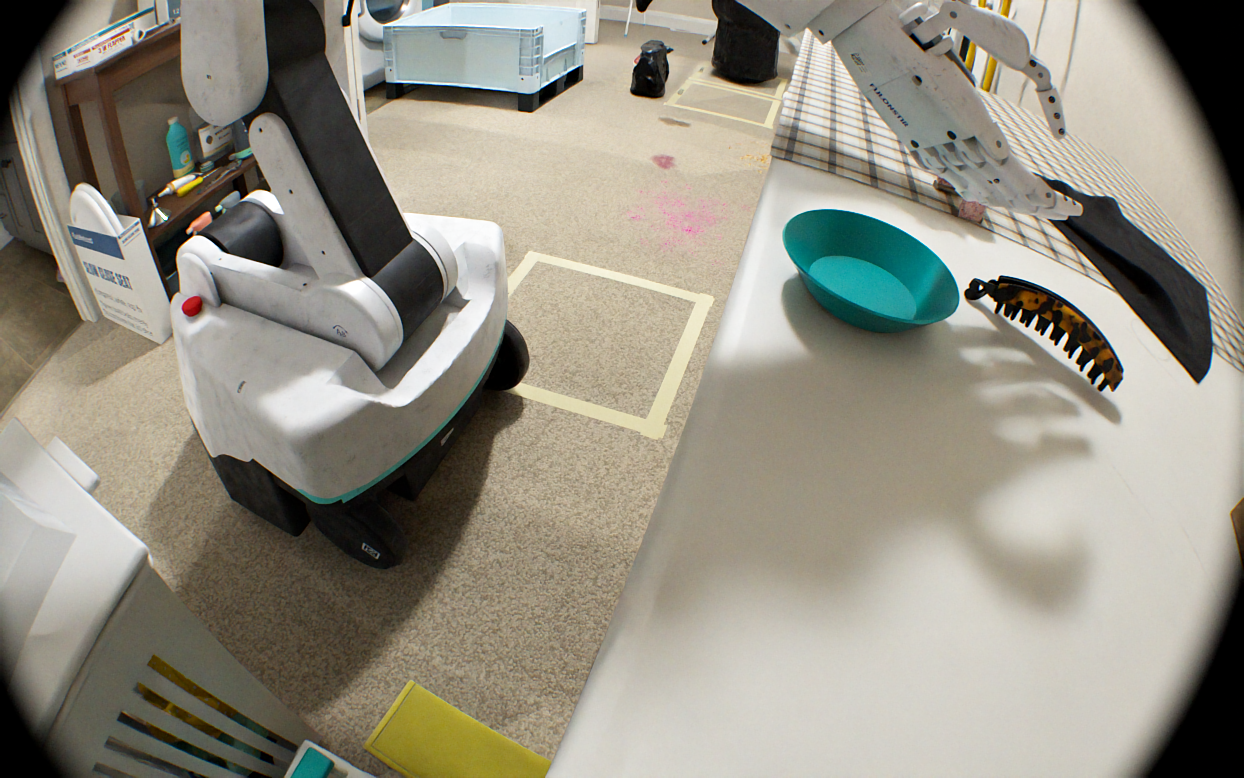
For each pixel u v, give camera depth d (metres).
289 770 0.572
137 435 1.109
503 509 1.080
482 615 0.935
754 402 0.265
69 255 1.197
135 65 0.956
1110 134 0.896
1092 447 0.257
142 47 0.936
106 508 0.963
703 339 1.432
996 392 0.282
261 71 0.570
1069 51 1.070
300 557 0.969
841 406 0.267
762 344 0.293
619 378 1.325
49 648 0.269
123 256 1.107
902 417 0.264
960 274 0.363
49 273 1.577
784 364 0.284
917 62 0.233
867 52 0.256
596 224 1.763
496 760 0.760
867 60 0.262
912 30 0.229
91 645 0.292
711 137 2.331
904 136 0.296
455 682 0.849
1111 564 0.204
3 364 1.223
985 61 1.825
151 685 0.372
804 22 0.247
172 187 1.398
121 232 1.073
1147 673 0.160
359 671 0.840
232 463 0.891
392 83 2.493
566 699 0.845
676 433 1.228
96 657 0.297
